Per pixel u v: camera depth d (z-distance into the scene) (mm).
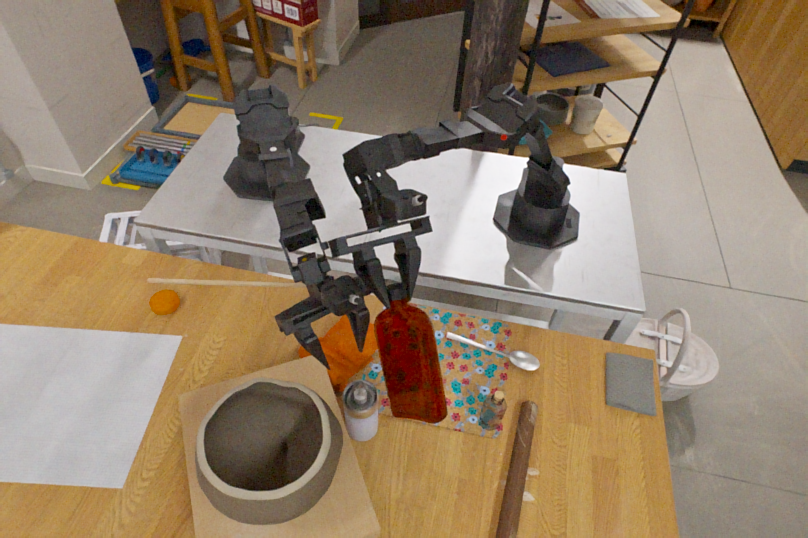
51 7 2103
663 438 925
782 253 2404
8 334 1010
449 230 1215
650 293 2206
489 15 1622
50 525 788
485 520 820
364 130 2922
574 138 2431
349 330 1040
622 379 984
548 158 1064
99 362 978
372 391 843
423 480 858
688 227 2497
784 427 1816
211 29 2741
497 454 893
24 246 1166
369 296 1114
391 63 3459
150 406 924
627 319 1110
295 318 738
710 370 1771
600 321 2095
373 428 878
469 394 964
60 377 954
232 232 1180
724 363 1984
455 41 3721
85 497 817
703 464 1714
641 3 2117
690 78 3507
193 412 820
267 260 2238
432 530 807
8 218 2339
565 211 1185
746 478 1688
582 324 2081
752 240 2455
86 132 2405
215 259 2114
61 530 784
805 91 2746
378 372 987
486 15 1626
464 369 999
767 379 1944
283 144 893
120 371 967
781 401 1884
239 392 715
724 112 3229
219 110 2945
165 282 828
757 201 2653
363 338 819
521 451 867
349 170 742
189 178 1300
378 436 906
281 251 1172
